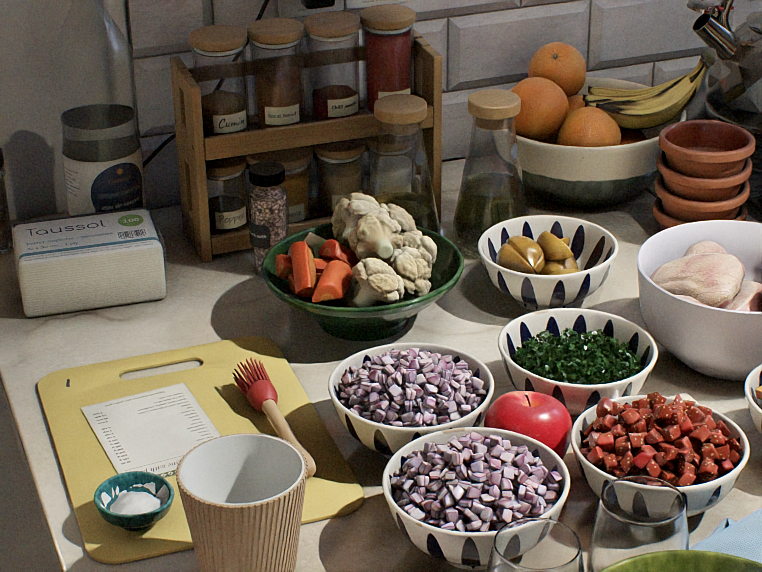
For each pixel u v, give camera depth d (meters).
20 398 1.534
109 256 1.667
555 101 1.842
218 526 1.197
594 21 2.044
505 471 1.259
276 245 1.678
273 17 1.874
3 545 2.102
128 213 1.747
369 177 1.877
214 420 1.487
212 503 1.188
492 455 1.287
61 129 1.876
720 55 1.942
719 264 1.558
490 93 1.750
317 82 1.933
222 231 1.824
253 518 1.193
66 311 1.683
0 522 2.084
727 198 1.781
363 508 1.367
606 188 1.858
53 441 1.464
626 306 1.689
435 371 1.418
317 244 1.652
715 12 1.916
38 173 1.890
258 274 1.765
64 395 1.530
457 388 1.406
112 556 1.303
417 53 1.826
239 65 1.801
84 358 1.602
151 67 1.847
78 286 1.671
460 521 1.239
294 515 1.220
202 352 1.602
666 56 2.108
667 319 1.510
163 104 1.872
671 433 1.311
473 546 1.228
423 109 1.716
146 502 1.336
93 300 1.684
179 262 1.794
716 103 1.958
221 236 1.787
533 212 1.904
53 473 1.419
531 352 1.501
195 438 1.458
